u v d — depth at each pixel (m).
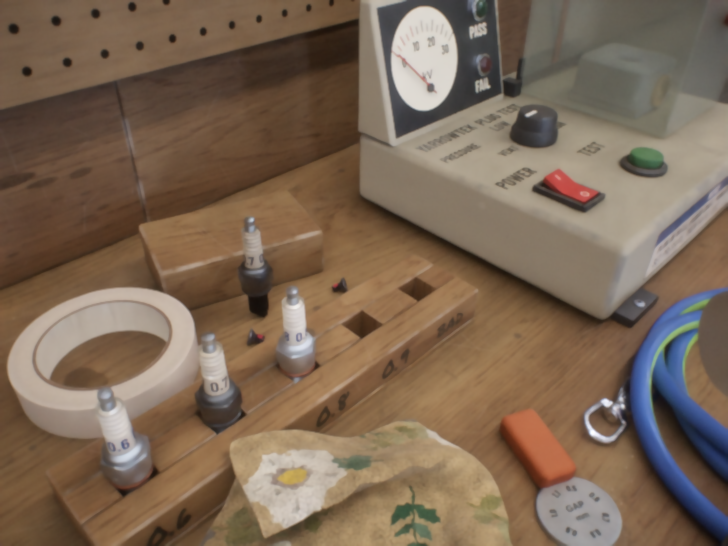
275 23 0.501
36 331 0.389
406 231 0.532
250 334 0.411
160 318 0.408
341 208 0.561
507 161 0.485
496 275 0.484
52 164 0.446
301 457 0.306
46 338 0.387
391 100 0.489
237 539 0.301
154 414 0.332
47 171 0.446
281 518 0.273
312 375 0.356
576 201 0.427
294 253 0.460
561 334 0.431
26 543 0.304
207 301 0.447
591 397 0.385
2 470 0.337
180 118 0.503
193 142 0.522
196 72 0.495
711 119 0.556
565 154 0.496
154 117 0.486
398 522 0.302
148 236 0.452
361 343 0.377
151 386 0.353
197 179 0.541
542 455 0.333
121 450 0.284
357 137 0.663
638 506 0.325
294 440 0.319
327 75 0.595
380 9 0.462
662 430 0.365
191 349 0.381
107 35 0.412
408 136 0.512
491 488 0.303
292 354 0.344
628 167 0.472
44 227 0.462
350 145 0.665
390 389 0.388
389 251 0.508
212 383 0.310
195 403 0.338
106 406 0.271
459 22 0.524
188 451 0.313
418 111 0.513
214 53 0.474
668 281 0.481
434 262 0.496
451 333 0.423
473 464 0.306
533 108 0.508
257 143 0.570
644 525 0.317
